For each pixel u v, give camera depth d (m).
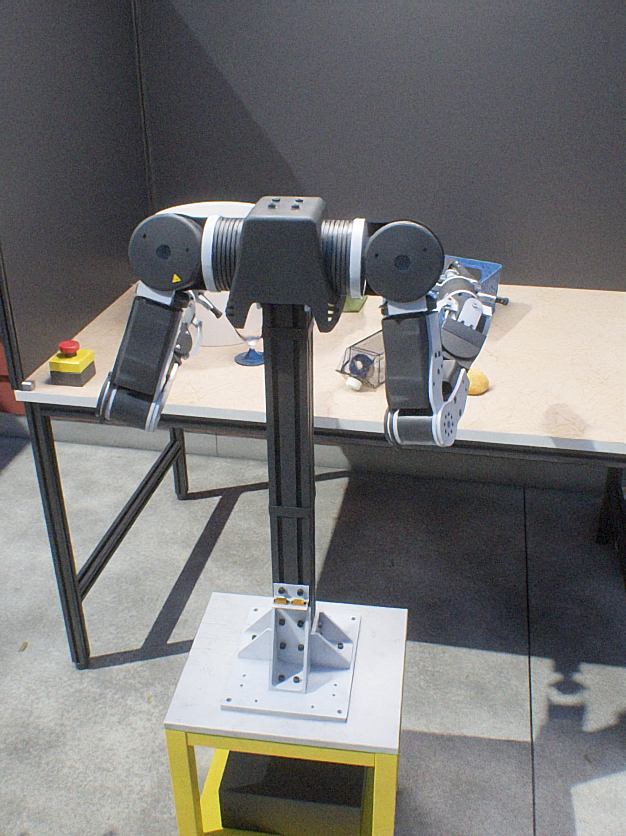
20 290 1.712
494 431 1.545
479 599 2.286
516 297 2.163
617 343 1.896
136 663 2.087
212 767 1.646
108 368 1.807
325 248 1.076
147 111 2.224
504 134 2.080
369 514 2.648
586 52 1.962
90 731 1.898
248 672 1.401
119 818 1.698
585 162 2.071
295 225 1.055
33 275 1.758
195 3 2.086
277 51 2.099
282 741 1.301
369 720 1.320
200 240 1.103
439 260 1.060
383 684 1.387
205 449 2.965
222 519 2.632
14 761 1.824
